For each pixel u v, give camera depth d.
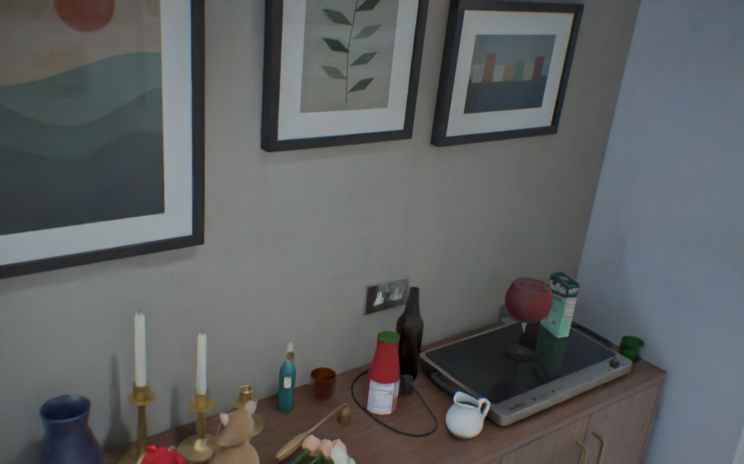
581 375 1.980
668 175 2.193
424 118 1.823
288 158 1.618
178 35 1.347
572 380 1.951
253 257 1.658
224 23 1.418
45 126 1.266
